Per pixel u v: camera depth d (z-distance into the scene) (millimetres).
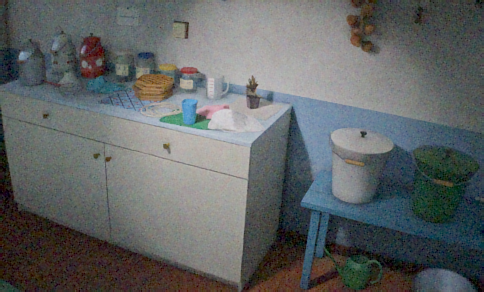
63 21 2763
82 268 2304
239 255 2132
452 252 2310
